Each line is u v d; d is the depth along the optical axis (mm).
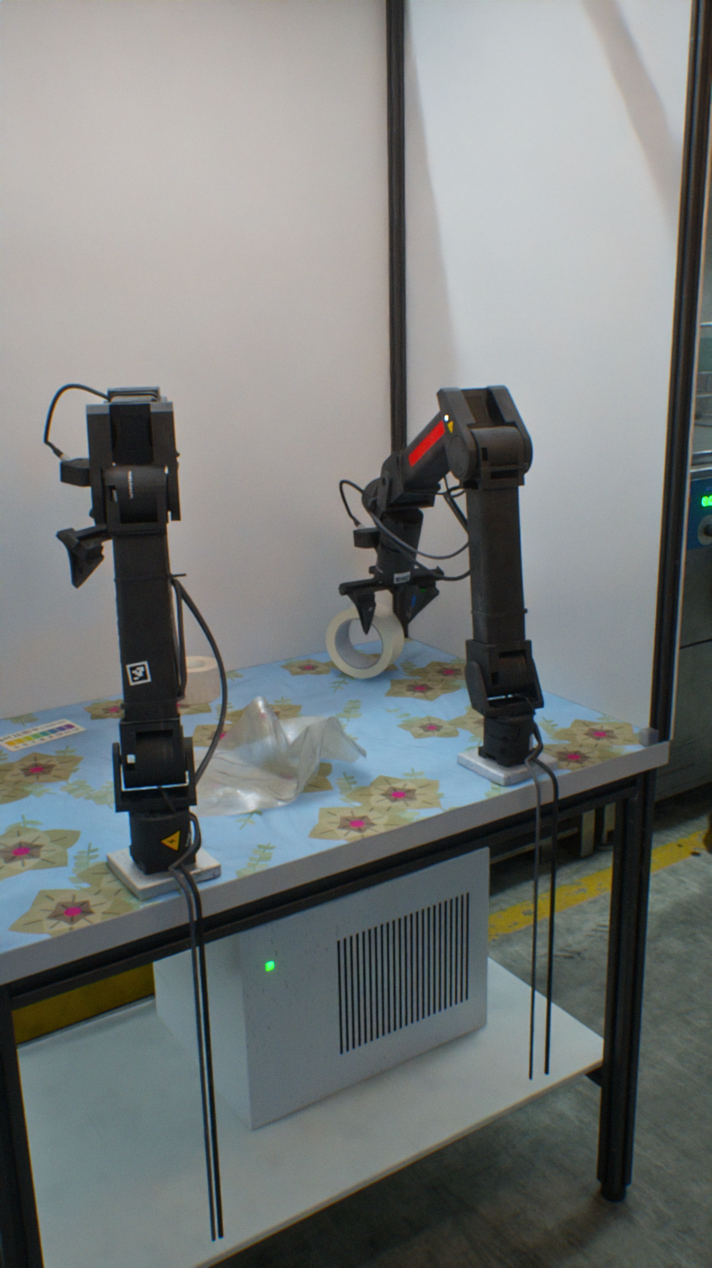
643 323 1378
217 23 1528
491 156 1553
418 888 1555
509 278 1565
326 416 1763
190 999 1596
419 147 1679
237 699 1645
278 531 1763
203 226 1582
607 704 1547
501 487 1307
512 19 1475
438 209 1667
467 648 1378
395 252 1741
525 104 1482
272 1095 1495
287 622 1811
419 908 1565
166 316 1583
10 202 1435
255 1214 1353
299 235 1667
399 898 1540
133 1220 1348
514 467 1307
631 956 1537
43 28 1409
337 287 1722
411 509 1609
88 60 1447
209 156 1564
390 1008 1579
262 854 1179
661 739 1450
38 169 1444
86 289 1513
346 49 1640
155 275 1561
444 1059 1623
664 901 2481
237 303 1637
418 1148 1453
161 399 1327
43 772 1400
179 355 1607
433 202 1674
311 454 1764
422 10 1621
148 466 1107
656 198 1329
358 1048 1562
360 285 1743
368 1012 1557
